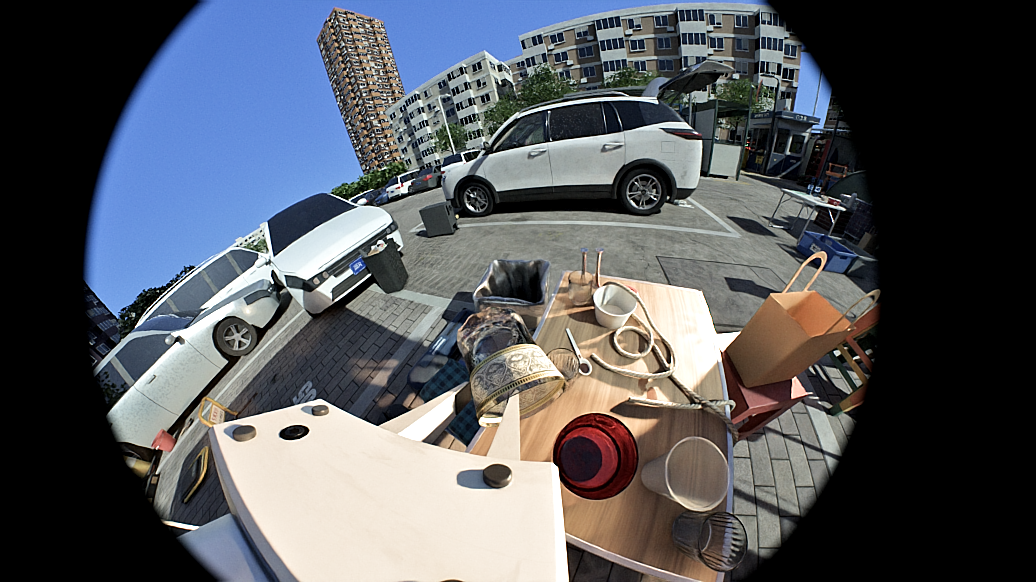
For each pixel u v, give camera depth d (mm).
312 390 1103
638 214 2061
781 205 1277
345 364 1281
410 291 1915
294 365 1375
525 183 2616
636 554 91
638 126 1526
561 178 2329
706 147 2955
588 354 413
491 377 135
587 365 389
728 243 1155
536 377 123
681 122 1196
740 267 899
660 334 361
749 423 261
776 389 168
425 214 2863
